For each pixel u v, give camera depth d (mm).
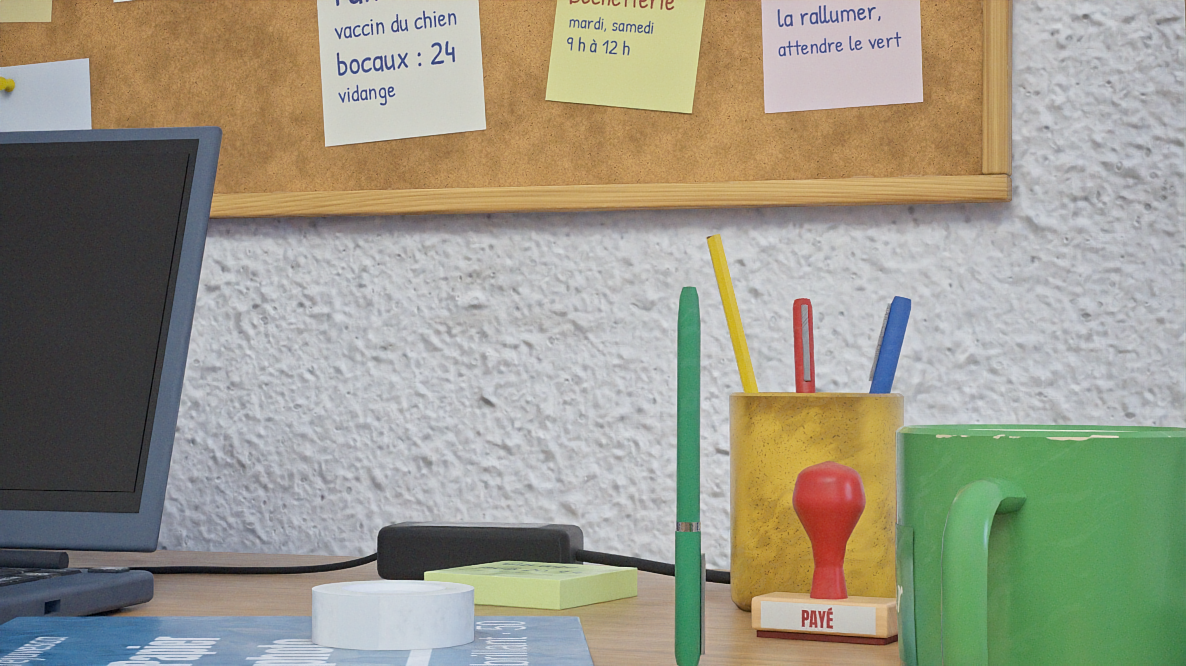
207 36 1328
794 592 966
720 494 1233
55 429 1029
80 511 1012
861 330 1209
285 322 1324
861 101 1195
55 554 1005
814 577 888
